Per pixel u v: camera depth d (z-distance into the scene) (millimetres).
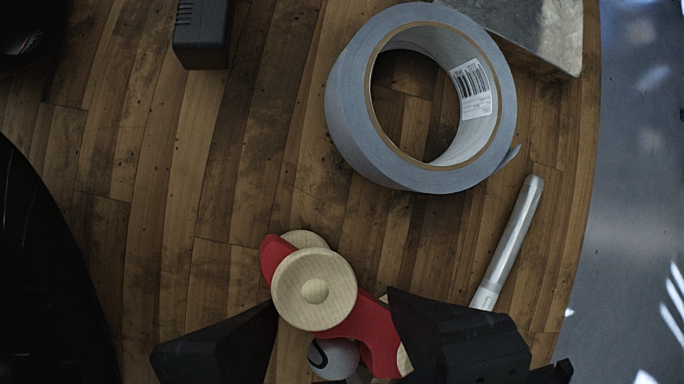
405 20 191
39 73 169
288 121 221
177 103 201
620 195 1490
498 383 109
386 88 237
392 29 189
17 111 165
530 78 270
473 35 203
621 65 1479
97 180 188
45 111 173
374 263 240
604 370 1563
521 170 270
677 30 1716
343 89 183
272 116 218
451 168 202
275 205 221
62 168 180
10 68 116
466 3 249
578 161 289
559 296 290
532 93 271
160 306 202
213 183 210
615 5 1476
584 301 1450
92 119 185
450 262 256
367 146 188
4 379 95
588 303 1460
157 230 201
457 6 247
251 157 216
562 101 281
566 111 283
